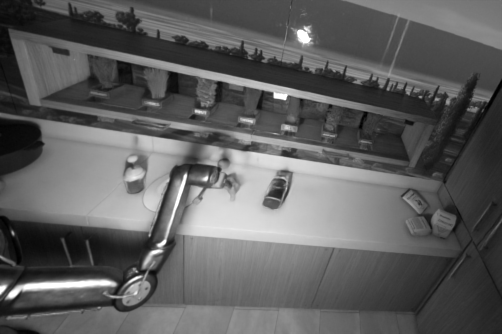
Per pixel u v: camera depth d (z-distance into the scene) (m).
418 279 1.546
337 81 1.302
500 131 1.356
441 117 1.516
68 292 0.630
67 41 0.913
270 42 1.219
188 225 1.130
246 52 1.229
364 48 1.277
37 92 0.986
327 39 1.239
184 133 1.396
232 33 1.183
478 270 1.284
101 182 1.189
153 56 0.989
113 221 1.077
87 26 1.057
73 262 1.186
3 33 1.091
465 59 1.359
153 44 1.082
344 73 1.328
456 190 1.598
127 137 1.369
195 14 1.131
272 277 1.391
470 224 1.412
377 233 1.368
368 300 1.600
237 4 1.129
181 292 1.373
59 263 1.180
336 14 1.190
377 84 1.376
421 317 1.645
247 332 1.481
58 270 0.639
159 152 1.431
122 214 1.091
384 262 1.430
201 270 1.304
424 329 1.588
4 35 1.095
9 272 0.576
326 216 1.372
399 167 1.665
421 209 1.587
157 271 0.763
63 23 1.021
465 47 1.328
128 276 0.724
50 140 1.308
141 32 1.143
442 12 1.234
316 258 1.353
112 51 0.943
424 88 1.415
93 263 1.150
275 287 1.437
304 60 1.275
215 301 1.442
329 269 1.409
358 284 1.506
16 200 1.025
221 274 1.335
